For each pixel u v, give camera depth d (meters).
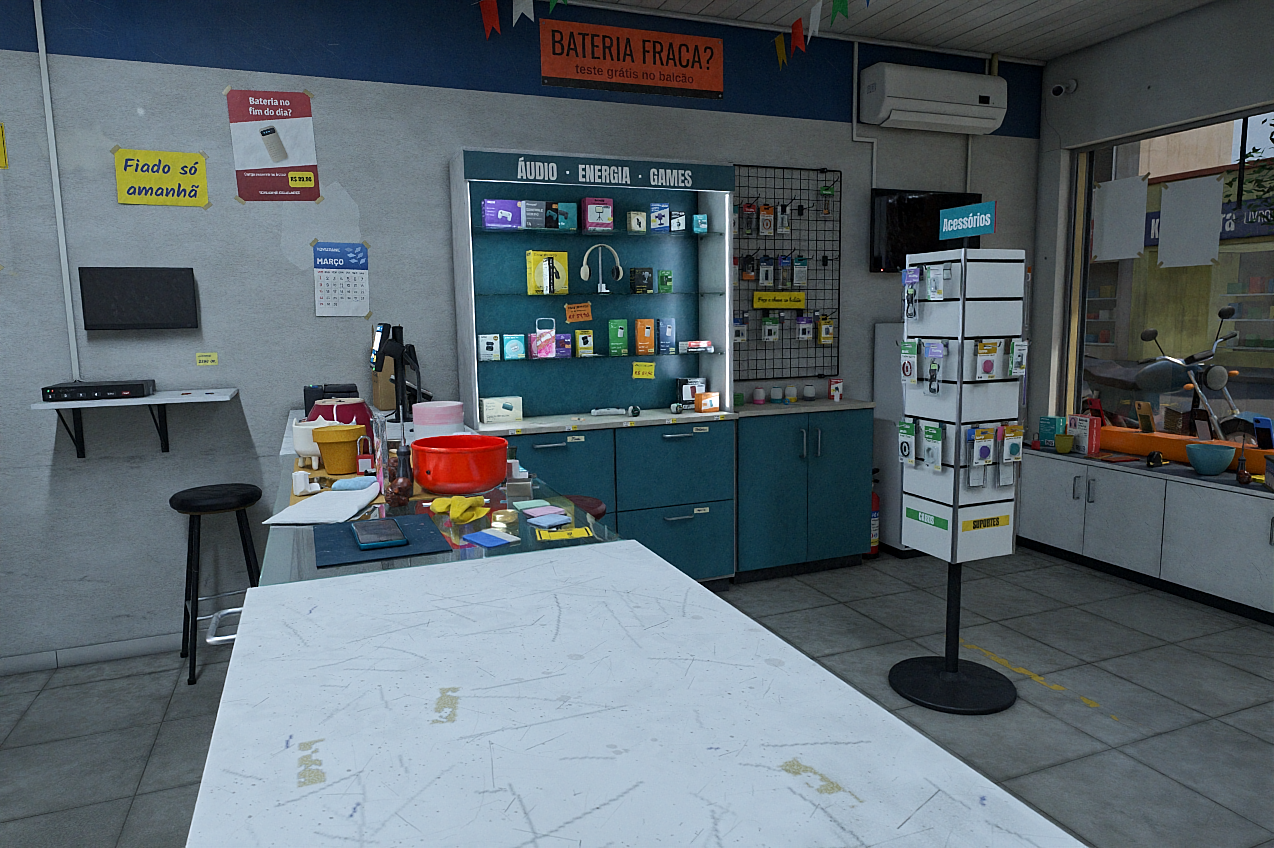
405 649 0.896
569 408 3.762
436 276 3.485
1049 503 4.240
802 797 0.610
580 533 1.358
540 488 1.762
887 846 0.553
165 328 3.065
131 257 3.061
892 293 4.384
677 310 3.910
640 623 0.960
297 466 2.022
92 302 2.967
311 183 3.260
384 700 0.777
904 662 2.982
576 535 1.347
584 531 1.368
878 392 4.356
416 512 2.376
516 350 3.388
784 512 3.926
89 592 3.133
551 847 0.558
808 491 3.965
